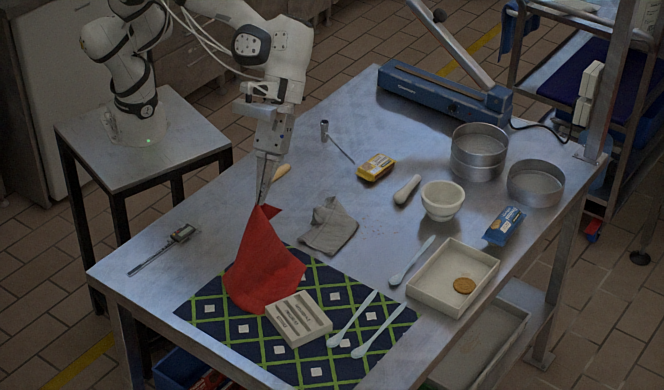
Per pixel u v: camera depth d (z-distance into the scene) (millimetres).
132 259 2201
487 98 2588
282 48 1900
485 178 2451
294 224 2312
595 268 3447
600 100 2427
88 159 2583
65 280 3337
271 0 4237
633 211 3709
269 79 1917
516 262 2223
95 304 3161
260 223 2005
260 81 1920
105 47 2402
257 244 2030
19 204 3659
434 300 2082
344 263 2206
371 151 2556
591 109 2436
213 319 2056
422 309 2095
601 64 2420
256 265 2061
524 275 3409
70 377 2995
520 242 2278
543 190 2419
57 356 3062
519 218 2278
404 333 2037
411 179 2425
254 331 2031
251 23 2076
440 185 2362
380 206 2374
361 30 4797
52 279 3339
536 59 4610
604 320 3242
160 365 2474
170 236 2247
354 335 2028
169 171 2573
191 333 2024
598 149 2511
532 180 2471
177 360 2535
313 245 2245
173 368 2535
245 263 2045
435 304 2087
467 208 2375
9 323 3170
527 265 3451
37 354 3067
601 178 3465
